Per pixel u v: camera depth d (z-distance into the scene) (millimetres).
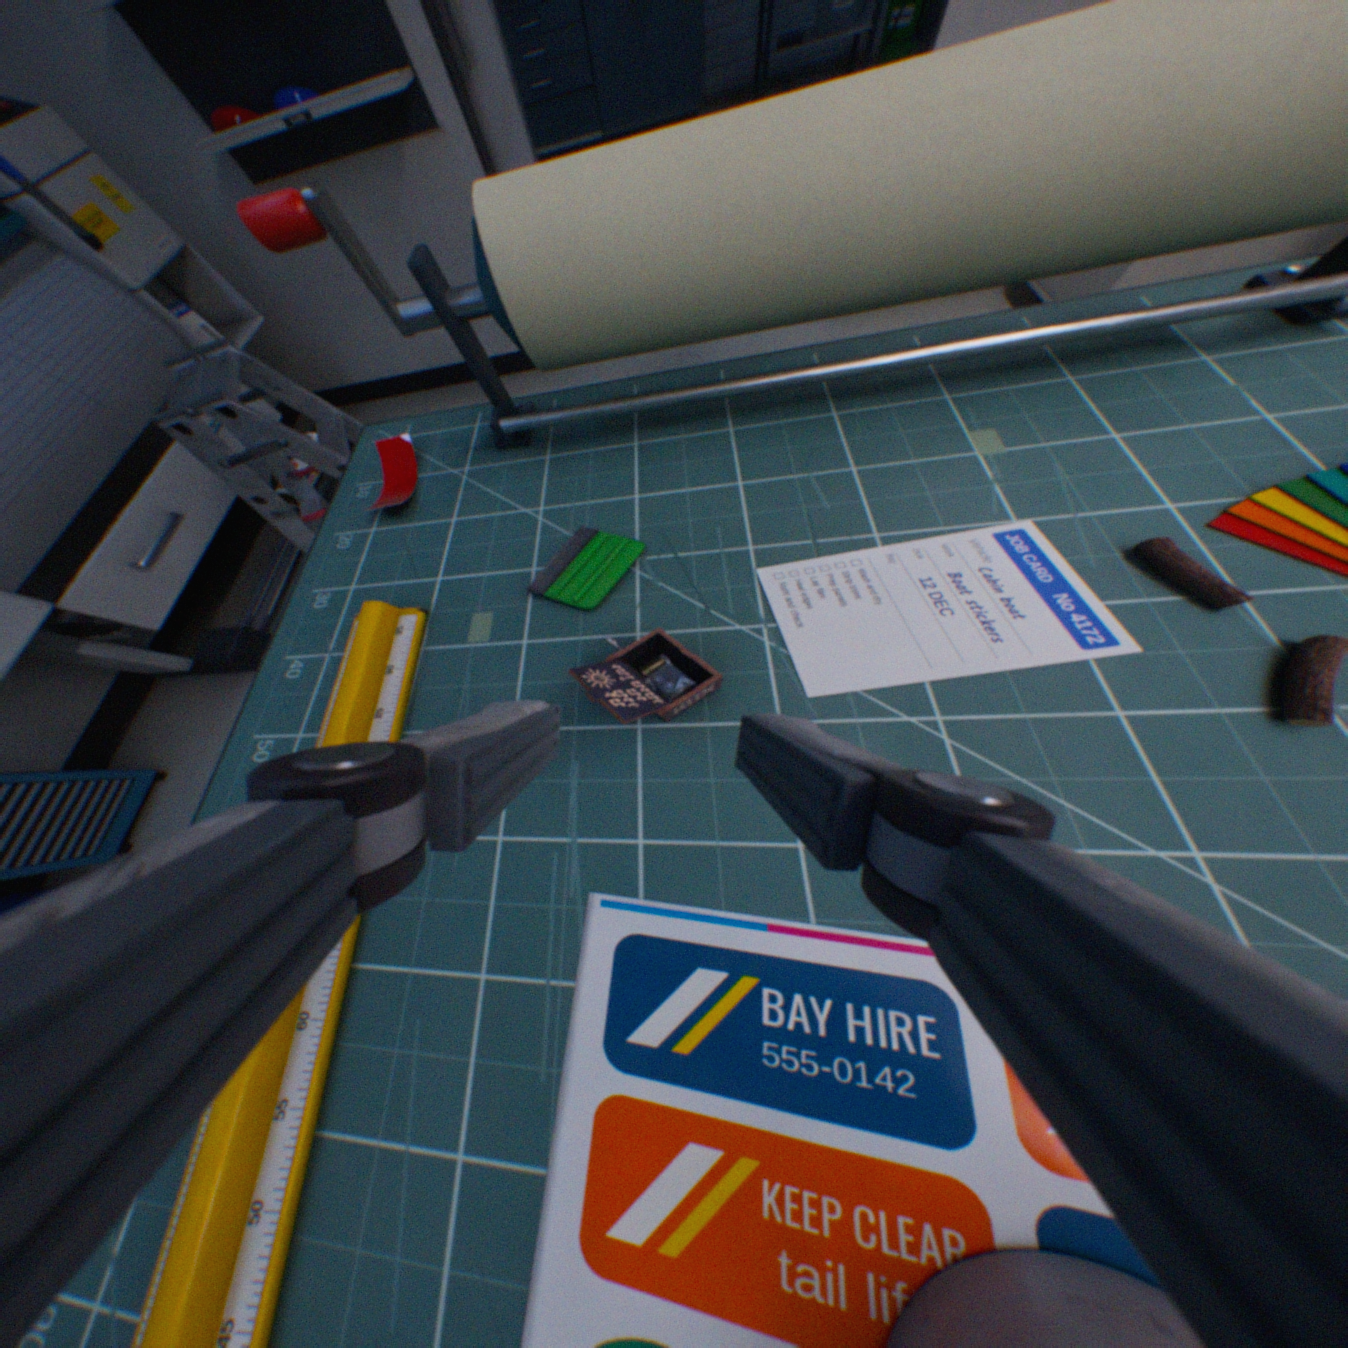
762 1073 175
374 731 273
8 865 1050
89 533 1460
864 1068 170
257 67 1149
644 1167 170
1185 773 193
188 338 1331
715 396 332
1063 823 193
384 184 1393
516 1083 189
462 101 1218
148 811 1338
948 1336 130
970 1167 154
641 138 216
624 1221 164
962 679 229
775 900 201
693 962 196
